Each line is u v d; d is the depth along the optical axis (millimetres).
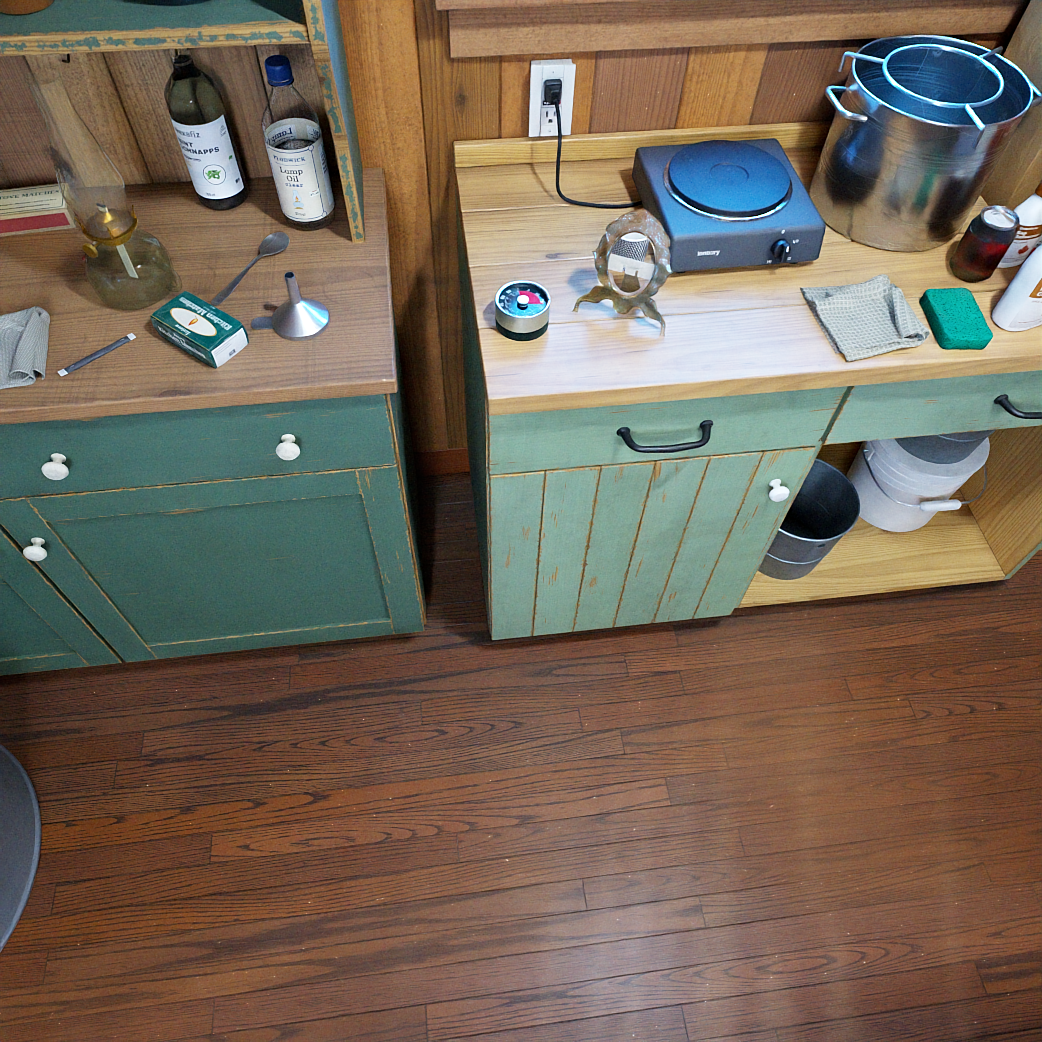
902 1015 1464
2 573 1399
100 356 1127
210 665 1817
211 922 1528
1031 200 1193
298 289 1129
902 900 1571
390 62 1257
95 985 1468
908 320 1160
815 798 1676
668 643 1867
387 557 1510
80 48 924
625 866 1596
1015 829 1649
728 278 1247
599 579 1598
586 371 1131
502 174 1387
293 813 1641
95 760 1694
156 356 1132
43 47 918
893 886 1585
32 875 1557
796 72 1351
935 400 1260
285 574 1530
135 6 951
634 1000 1470
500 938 1522
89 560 1413
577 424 1200
